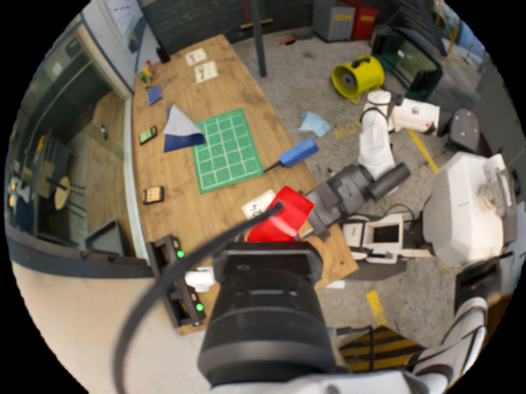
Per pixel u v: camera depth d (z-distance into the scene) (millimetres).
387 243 712
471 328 126
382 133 380
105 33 527
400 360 658
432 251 458
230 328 95
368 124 477
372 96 501
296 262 187
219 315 112
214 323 107
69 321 179
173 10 1455
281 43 2108
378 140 375
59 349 89
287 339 85
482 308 149
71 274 248
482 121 1095
